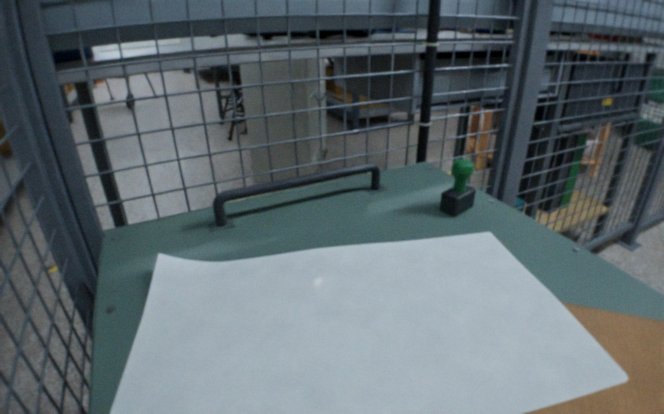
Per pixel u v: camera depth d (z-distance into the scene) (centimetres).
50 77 45.0
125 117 360.5
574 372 28.6
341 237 47.1
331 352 31.0
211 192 210.0
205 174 232.5
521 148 93.5
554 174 142.8
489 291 37.5
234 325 33.7
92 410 25.8
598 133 315.9
